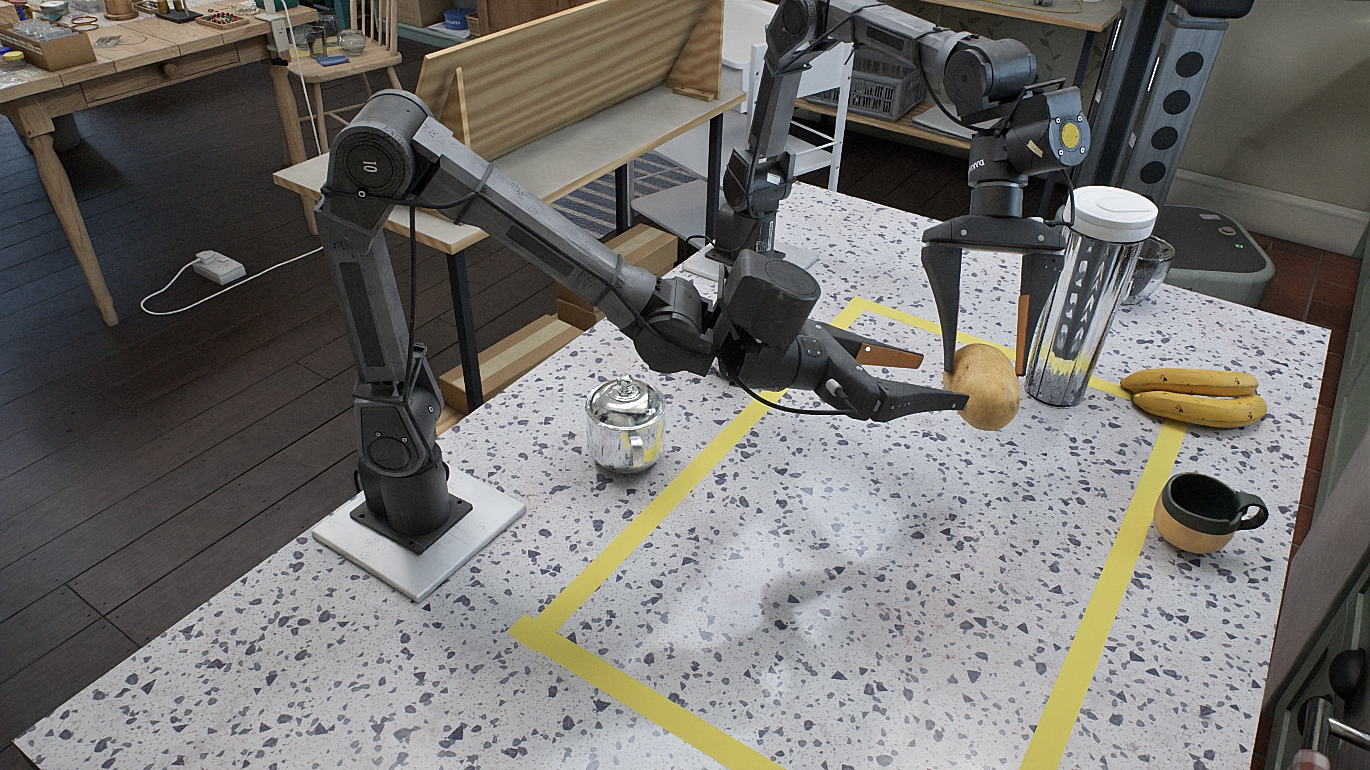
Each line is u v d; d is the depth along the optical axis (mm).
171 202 3451
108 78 2516
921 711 807
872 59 3876
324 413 2460
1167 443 1109
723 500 1015
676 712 801
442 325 2815
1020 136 900
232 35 2673
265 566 925
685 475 1046
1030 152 895
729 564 940
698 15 2184
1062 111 878
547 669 834
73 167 3685
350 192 711
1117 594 918
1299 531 2178
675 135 2109
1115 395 1185
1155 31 2617
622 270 790
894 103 3615
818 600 905
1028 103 887
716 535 972
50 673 1797
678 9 2074
